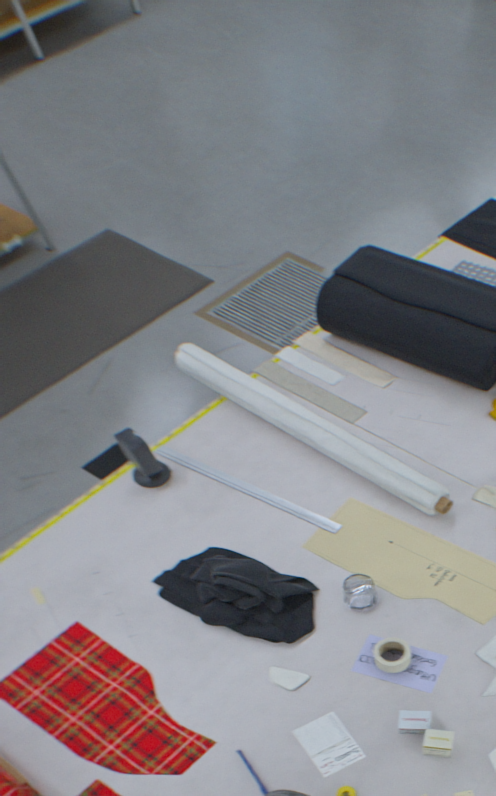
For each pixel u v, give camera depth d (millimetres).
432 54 4177
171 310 3247
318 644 1530
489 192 3626
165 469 1691
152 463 1631
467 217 2137
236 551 1630
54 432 2936
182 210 3553
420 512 1679
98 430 2941
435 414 1809
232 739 1437
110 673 1496
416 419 1802
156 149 3768
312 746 1430
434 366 1790
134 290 3294
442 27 4306
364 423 1796
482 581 1597
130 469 1730
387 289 1758
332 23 4319
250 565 1524
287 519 1669
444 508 1653
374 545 1637
